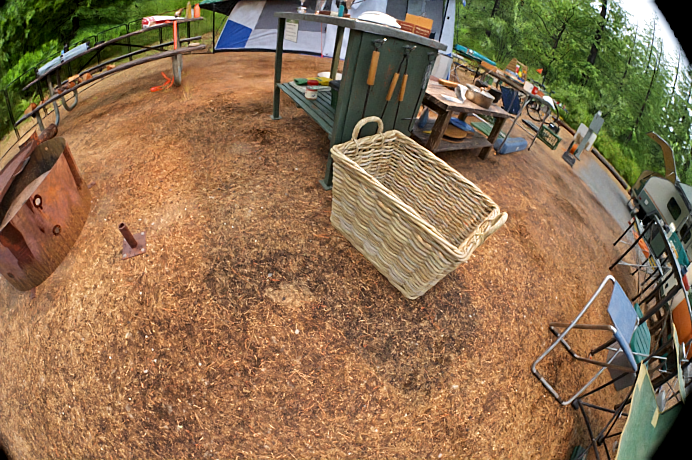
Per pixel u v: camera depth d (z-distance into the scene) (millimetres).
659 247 688
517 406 570
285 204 1076
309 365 658
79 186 782
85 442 268
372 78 775
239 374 605
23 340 350
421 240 660
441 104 1099
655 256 744
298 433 517
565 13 4967
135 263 761
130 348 561
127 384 481
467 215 864
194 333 656
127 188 1004
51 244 585
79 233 769
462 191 848
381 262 873
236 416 519
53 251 601
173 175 1110
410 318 800
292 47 3431
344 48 3402
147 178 1071
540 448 421
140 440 377
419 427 549
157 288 722
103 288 658
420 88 960
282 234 965
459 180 837
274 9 2978
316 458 472
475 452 472
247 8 2940
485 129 2293
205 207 999
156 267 772
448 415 573
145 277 736
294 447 487
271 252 903
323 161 1333
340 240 987
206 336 659
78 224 761
